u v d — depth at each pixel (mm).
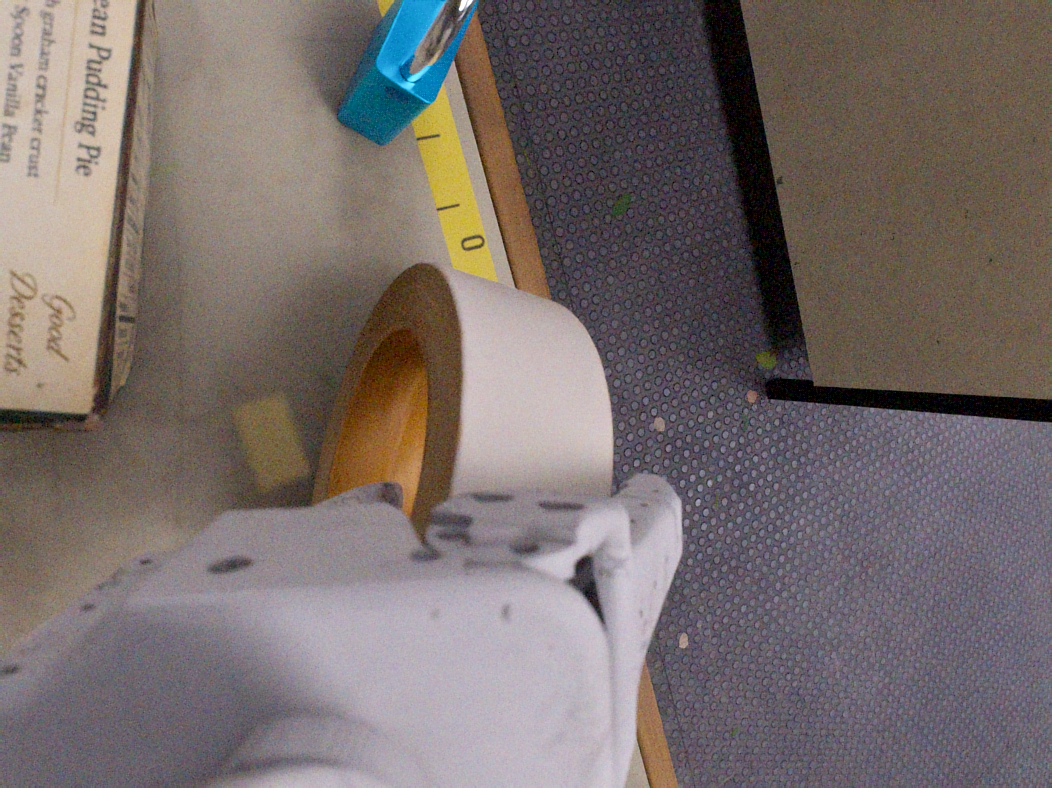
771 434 1600
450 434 138
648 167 1400
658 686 1469
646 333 1415
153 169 204
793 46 1255
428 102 195
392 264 240
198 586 67
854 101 1190
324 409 231
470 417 136
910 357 1253
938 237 1141
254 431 220
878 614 1817
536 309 169
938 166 1106
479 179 254
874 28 1122
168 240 207
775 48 1287
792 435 1633
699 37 1449
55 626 77
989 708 2093
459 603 65
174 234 208
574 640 66
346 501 140
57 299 121
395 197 239
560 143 1300
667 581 123
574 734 67
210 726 66
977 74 1017
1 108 115
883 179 1190
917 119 1110
